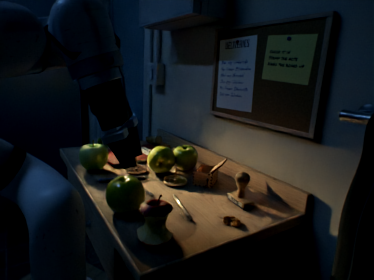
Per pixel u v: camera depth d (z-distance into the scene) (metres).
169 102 1.087
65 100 2.062
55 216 0.376
